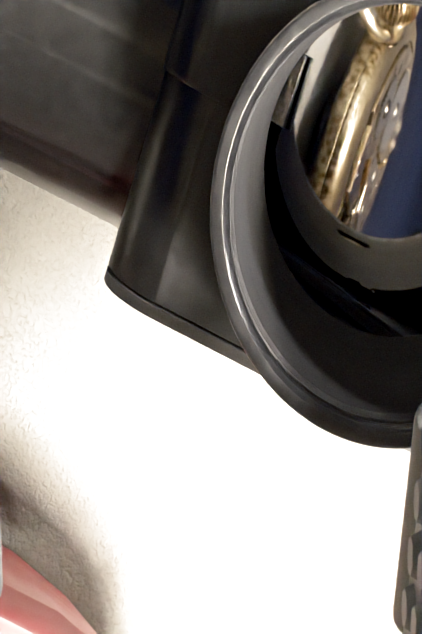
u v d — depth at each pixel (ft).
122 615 0.693
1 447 0.675
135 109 0.500
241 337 0.391
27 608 0.574
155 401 0.672
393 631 0.698
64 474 0.678
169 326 0.484
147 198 0.483
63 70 0.502
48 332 0.665
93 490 0.680
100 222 0.655
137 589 0.691
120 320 0.664
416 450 0.357
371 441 0.390
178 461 0.678
